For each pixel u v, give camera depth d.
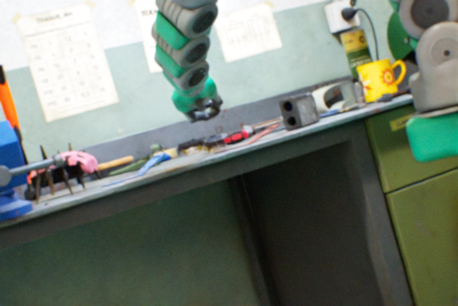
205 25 1.553
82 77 2.417
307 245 2.364
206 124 2.539
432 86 1.511
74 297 2.348
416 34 1.522
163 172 1.753
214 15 1.551
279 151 1.921
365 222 2.049
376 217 2.028
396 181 2.048
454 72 1.490
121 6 2.491
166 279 2.473
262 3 2.704
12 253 2.285
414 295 2.051
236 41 2.650
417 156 1.539
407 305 2.044
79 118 2.403
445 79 1.497
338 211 2.208
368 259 2.154
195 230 2.529
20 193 2.275
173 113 2.533
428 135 1.525
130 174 2.082
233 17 2.653
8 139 1.547
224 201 2.580
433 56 1.499
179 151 2.329
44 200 1.956
